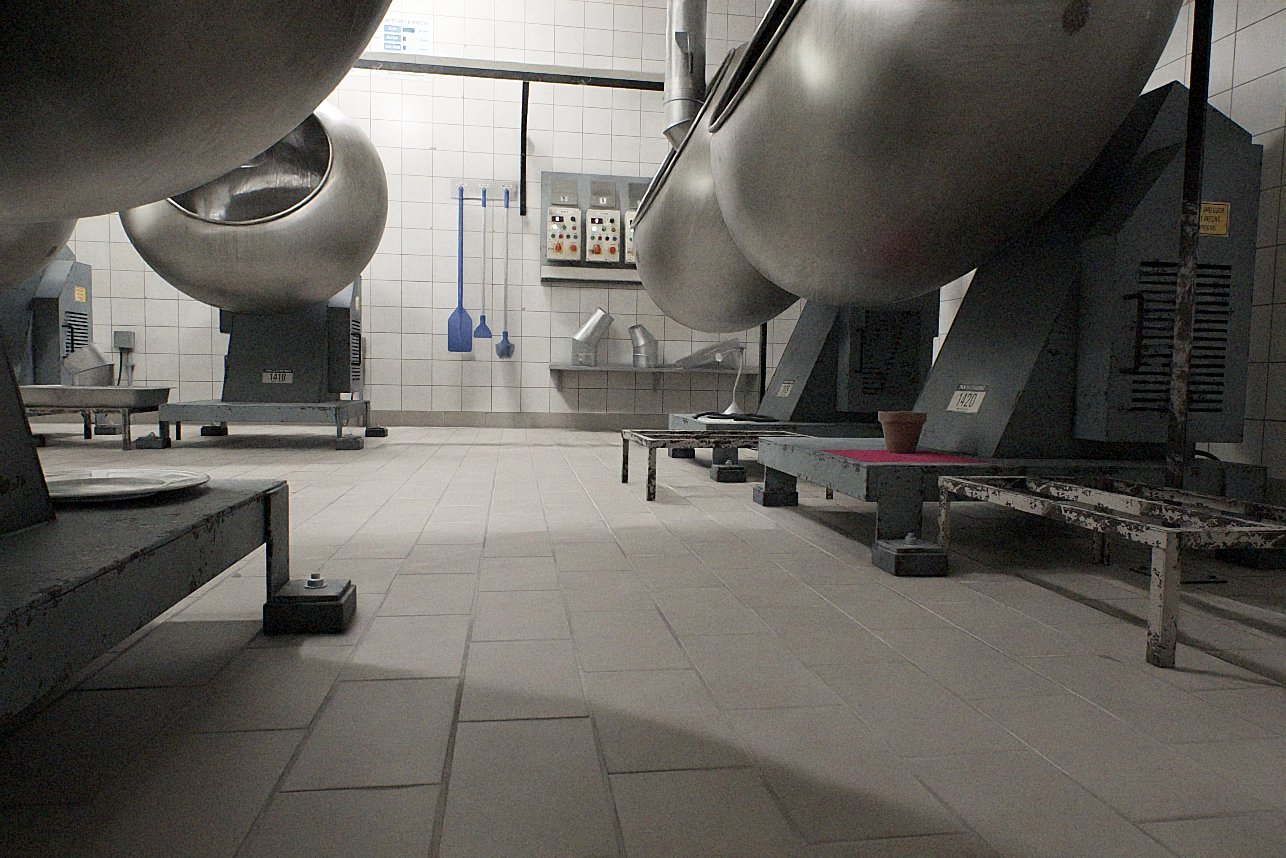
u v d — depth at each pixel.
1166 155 1.882
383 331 5.645
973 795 0.785
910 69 1.560
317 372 4.393
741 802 0.763
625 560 1.753
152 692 0.992
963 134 1.583
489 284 5.732
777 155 1.805
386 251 5.612
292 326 4.457
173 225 3.653
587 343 5.607
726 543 1.955
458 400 5.753
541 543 1.911
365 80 5.517
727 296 3.188
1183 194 1.671
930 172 1.636
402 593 1.457
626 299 5.886
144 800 0.745
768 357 6.076
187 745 0.855
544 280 5.757
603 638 1.231
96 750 0.840
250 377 4.329
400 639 1.207
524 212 5.731
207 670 1.068
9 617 0.595
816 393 3.405
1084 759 0.865
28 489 0.885
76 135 0.976
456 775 0.804
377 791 0.770
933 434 2.257
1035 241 2.188
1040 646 1.236
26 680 0.617
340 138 3.959
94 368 3.869
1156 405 1.883
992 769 0.839
